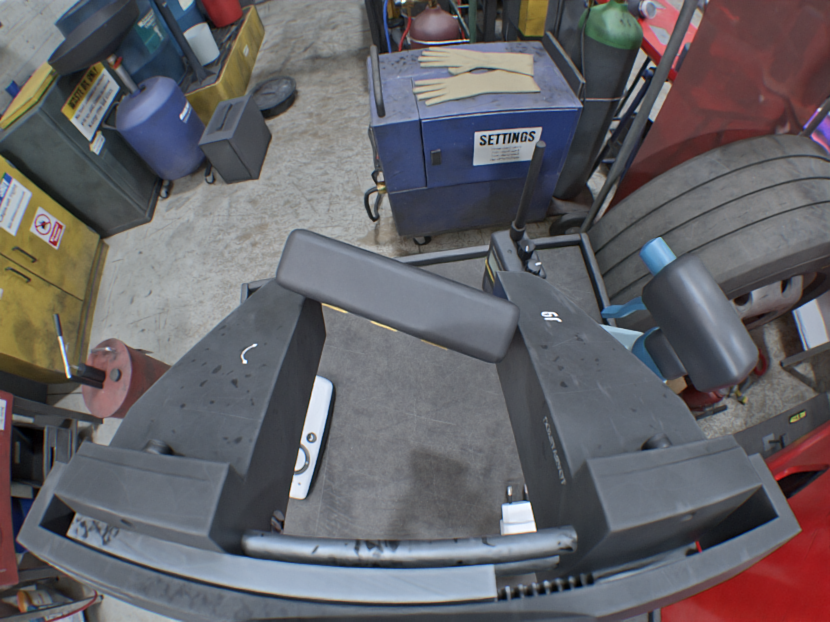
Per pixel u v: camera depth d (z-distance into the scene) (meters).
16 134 0.980
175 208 1.881
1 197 1.012
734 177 0.543
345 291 0.080
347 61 2.215
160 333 1.594
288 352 0.084
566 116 0.918
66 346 1.428
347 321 0.443
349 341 0.434
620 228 0.758
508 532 0.311
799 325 1.105
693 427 0.062
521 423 0.087
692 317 0.143
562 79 0.941
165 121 1.464
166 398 0.069
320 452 0.377
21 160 1.117
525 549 0.051
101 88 1.336
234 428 0.064
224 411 0.067
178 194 1.921
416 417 0.396
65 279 1.462
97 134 1.361
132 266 1.770
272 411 0.072
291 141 1.953
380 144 0.986
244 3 2.297
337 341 0.436
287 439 0.080
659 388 0.072
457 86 0.940
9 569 0.635
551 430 0.067
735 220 0.537
